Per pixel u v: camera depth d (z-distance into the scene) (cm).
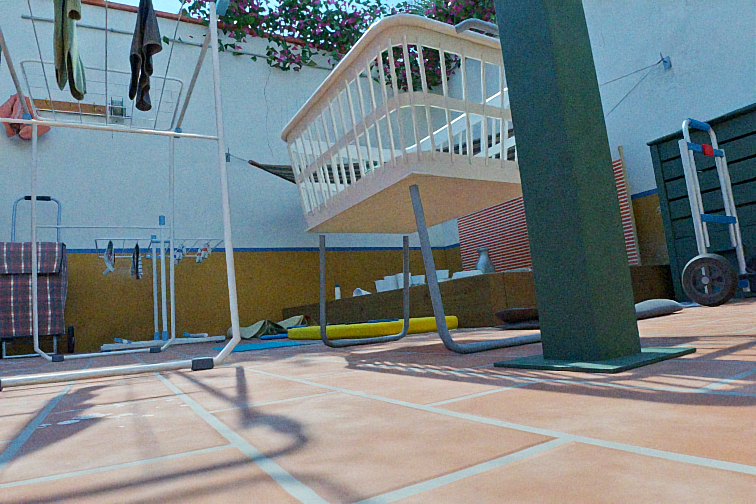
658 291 210.3
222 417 38.8
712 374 36.6
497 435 26.3
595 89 55.4
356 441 27.9
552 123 53.0
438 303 74.7
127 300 300.2
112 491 21.6
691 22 243.7
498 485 18.8
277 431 32.2
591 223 50.7
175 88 337.0
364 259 392.1
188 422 37.6
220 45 359.3
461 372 53.9
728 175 171.3
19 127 278.3
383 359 78.6
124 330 296.6
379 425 31.5
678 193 204.6
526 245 328.4
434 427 29.6
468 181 85.4
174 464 25.7
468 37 83.3
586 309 49.4
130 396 56.3
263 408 41.6
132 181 313.0
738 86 225.1
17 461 27.9
